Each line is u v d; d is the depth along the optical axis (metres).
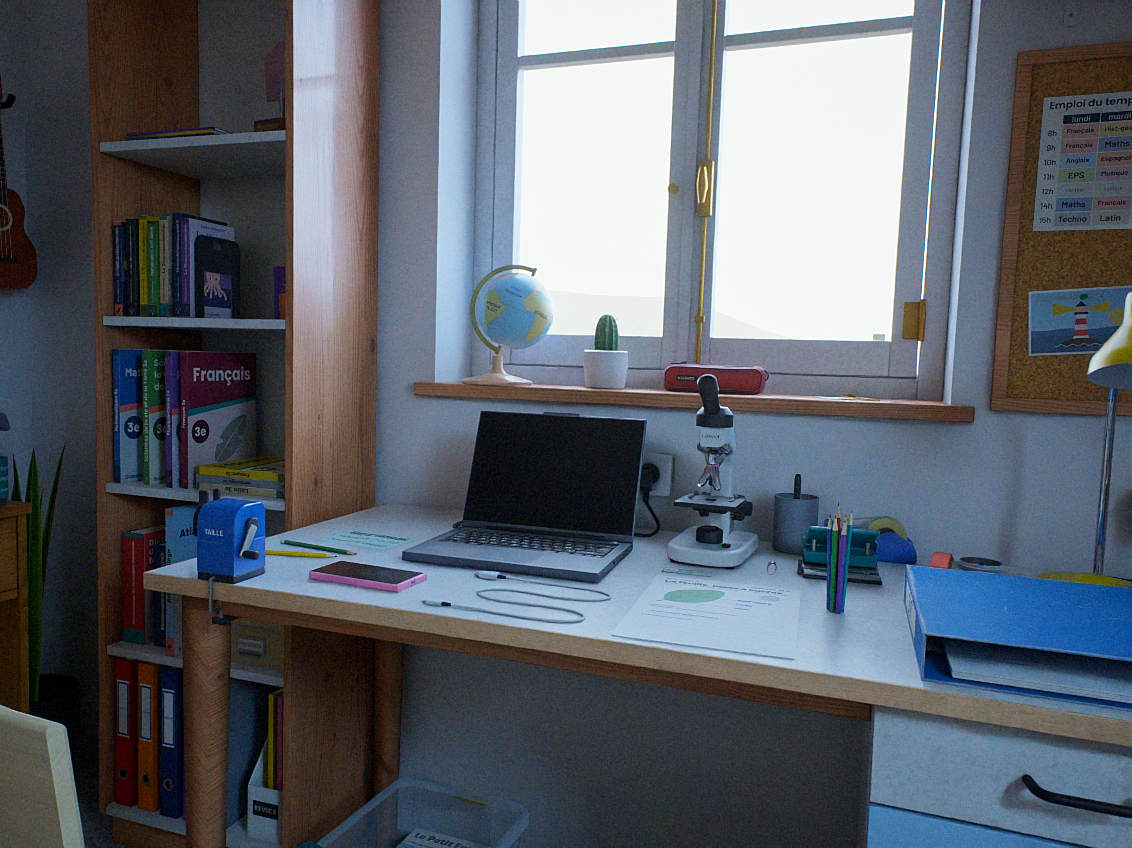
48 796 0.529
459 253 1.859
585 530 1.456
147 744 1.753
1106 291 1.351
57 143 2.101
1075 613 0.972
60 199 2.110
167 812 1.743
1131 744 0.805
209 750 1.268
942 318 1.599
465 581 1.213
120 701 1.767
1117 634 0.900
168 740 1.729
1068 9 1.351
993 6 1.390
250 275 1.892
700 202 1.688
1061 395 1.382
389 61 1.773
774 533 1.479
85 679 2.190
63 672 2.215
